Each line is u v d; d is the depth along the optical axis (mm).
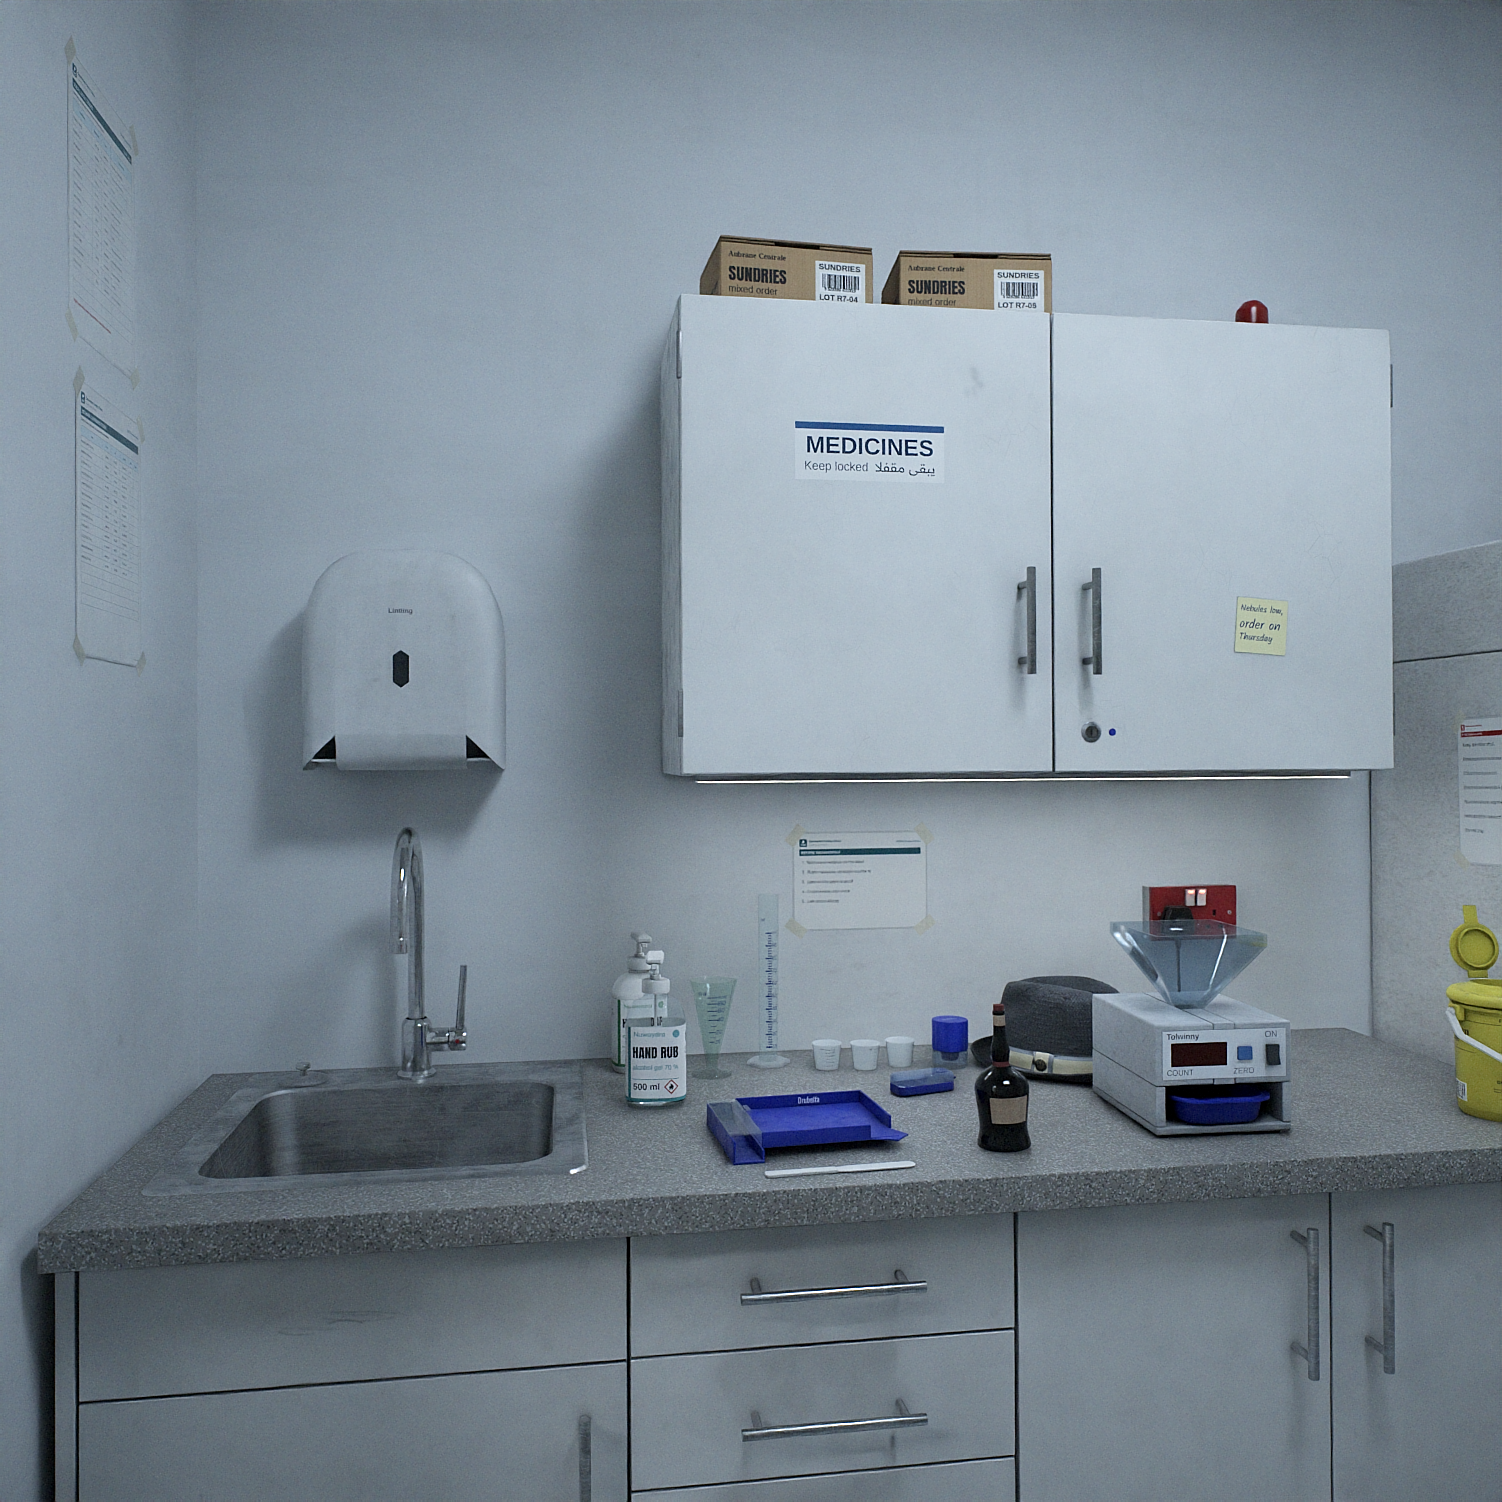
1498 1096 1560
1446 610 1927
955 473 1682
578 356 1926
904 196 2007
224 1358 1286
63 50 1350
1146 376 1725
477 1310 1325
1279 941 2097
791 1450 1375
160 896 1665
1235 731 1741
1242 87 2097
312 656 1748
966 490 1684
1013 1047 1832
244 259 1852
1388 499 1779
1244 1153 1448
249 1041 1846
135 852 1568
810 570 1651
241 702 1847
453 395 1897
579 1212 1303
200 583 1840
